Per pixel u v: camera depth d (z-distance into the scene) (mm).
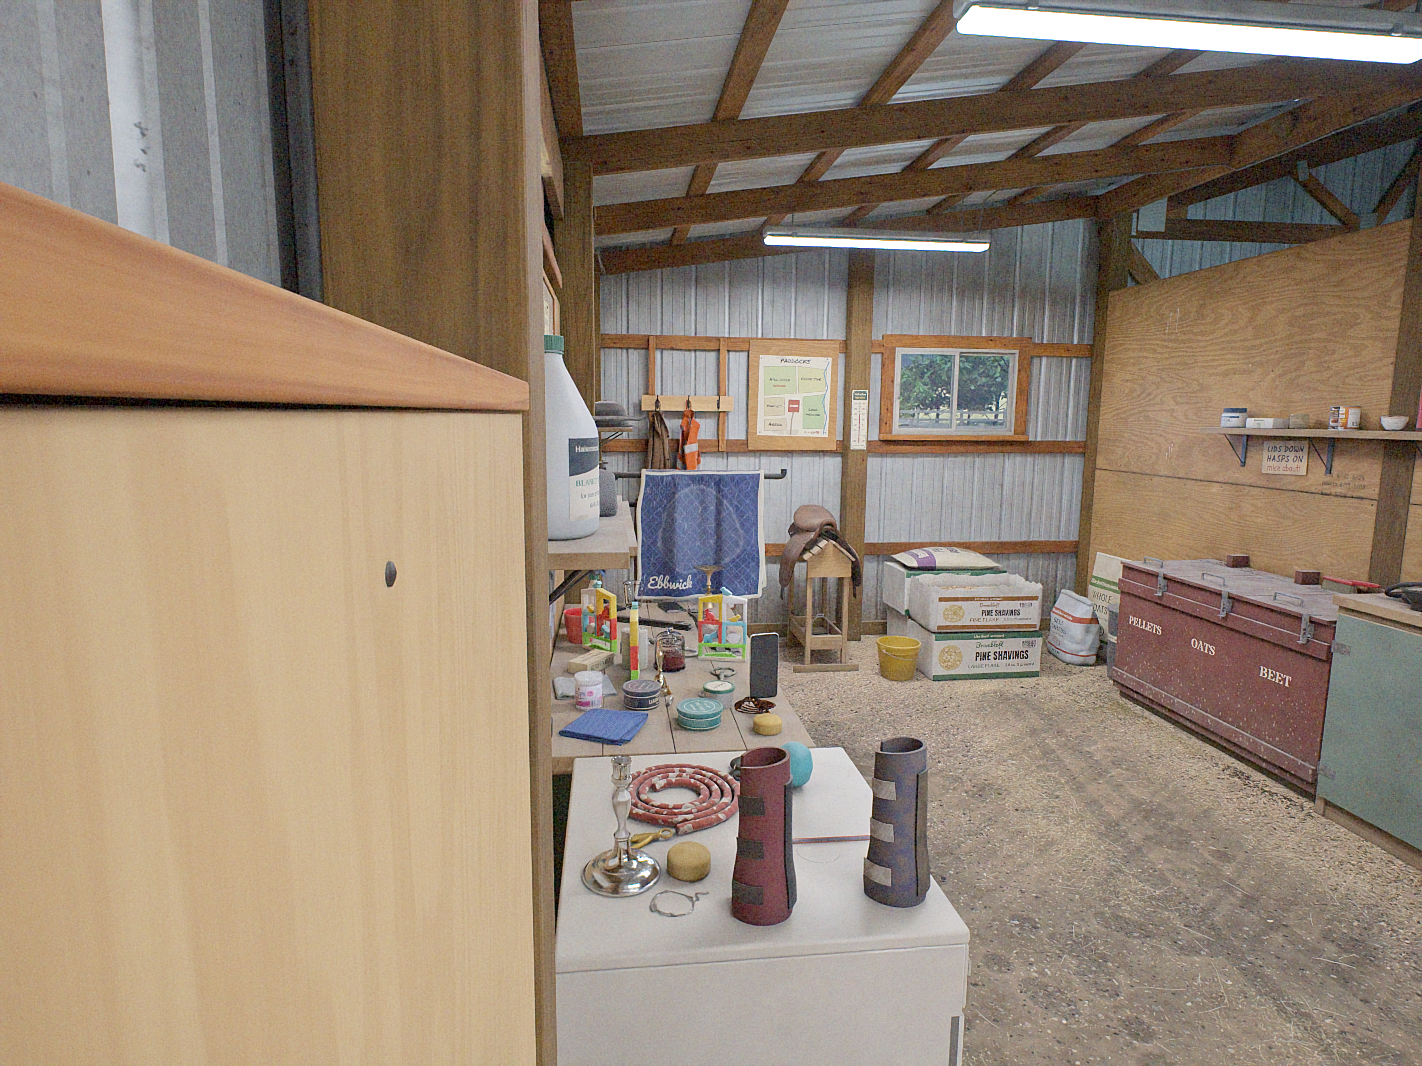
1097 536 5643
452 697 291
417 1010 236
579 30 2255
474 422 343
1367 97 3574
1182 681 4025
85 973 88
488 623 378
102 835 91
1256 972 2295
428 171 546
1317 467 3885
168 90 436
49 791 82
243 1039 125
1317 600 3536
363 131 538
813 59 2705
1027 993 2203
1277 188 5728
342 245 546
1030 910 2574
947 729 4057
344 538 174
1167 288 4919
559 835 1714
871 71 2865
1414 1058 1989
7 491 77
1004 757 3730
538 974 637
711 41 2449
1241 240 5708
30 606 80
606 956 1010
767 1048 1053
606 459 5435
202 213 479
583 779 1494
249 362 118
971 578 5149
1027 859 2871
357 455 184
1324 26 1891
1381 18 1893
